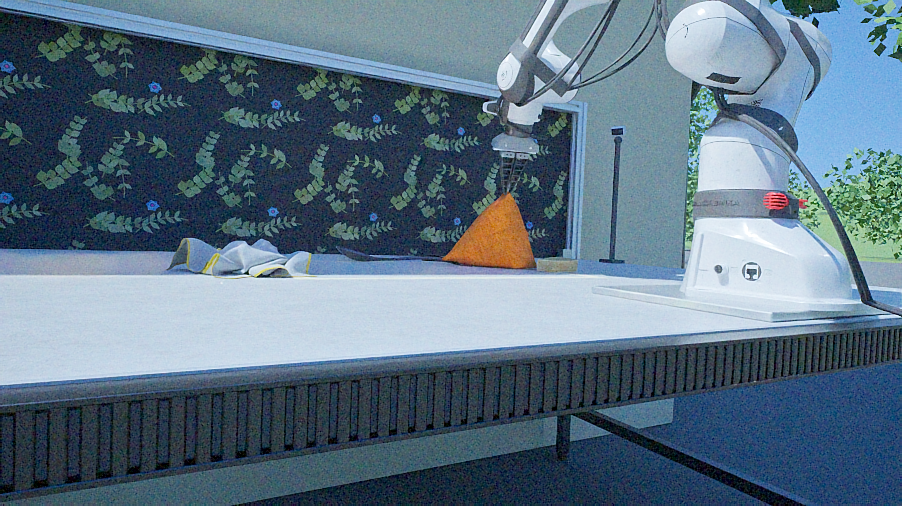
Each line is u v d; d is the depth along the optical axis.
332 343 0.397
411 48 1.860
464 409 0.371
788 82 0.739
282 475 1.728
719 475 1.531
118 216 1.417
